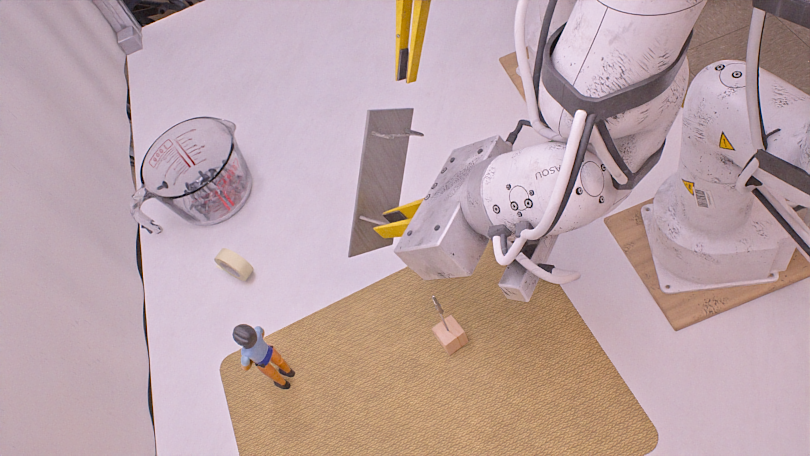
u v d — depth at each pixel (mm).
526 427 748
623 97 445
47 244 815
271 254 987
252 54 1275
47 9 1108
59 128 961
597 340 787
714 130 598
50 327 752
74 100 1067
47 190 870
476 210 571
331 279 934
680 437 705
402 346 844
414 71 686
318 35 1255
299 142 1106
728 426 699
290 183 1059
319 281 938
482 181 566
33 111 908
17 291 718
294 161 1084
